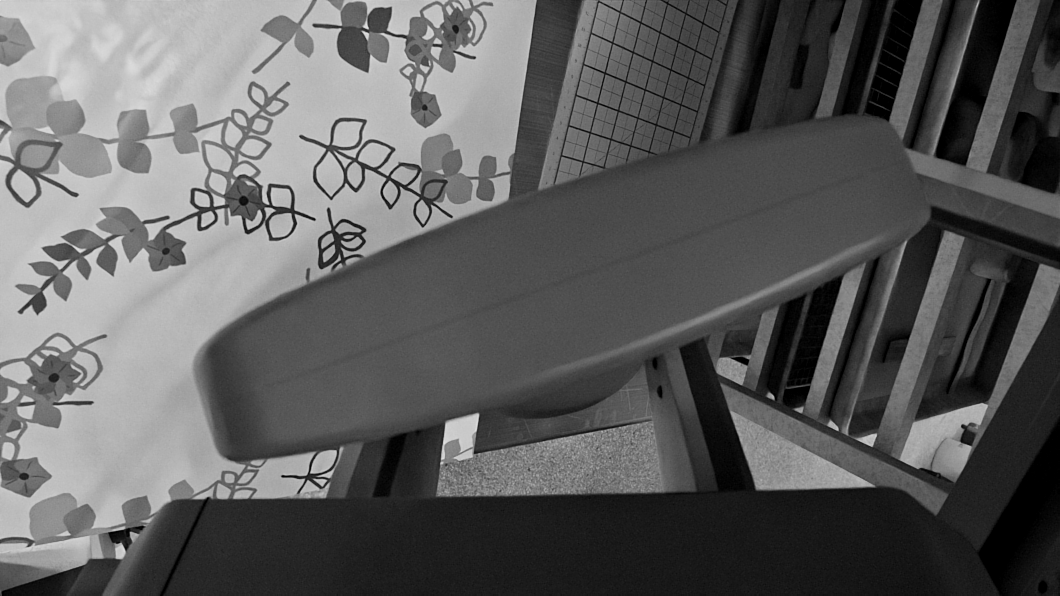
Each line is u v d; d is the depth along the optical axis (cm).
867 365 60.1
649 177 5.6
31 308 34.7
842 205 5.5
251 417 5.4
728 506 7.2
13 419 35.8
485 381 5.4
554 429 62.7
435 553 7.0
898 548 6.6
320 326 5.5
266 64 38.0
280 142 39.9
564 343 5.4
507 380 5.4
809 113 84.5
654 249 5.5
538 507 7.4
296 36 38.5
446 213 48.3
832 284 71.5
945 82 54.2
